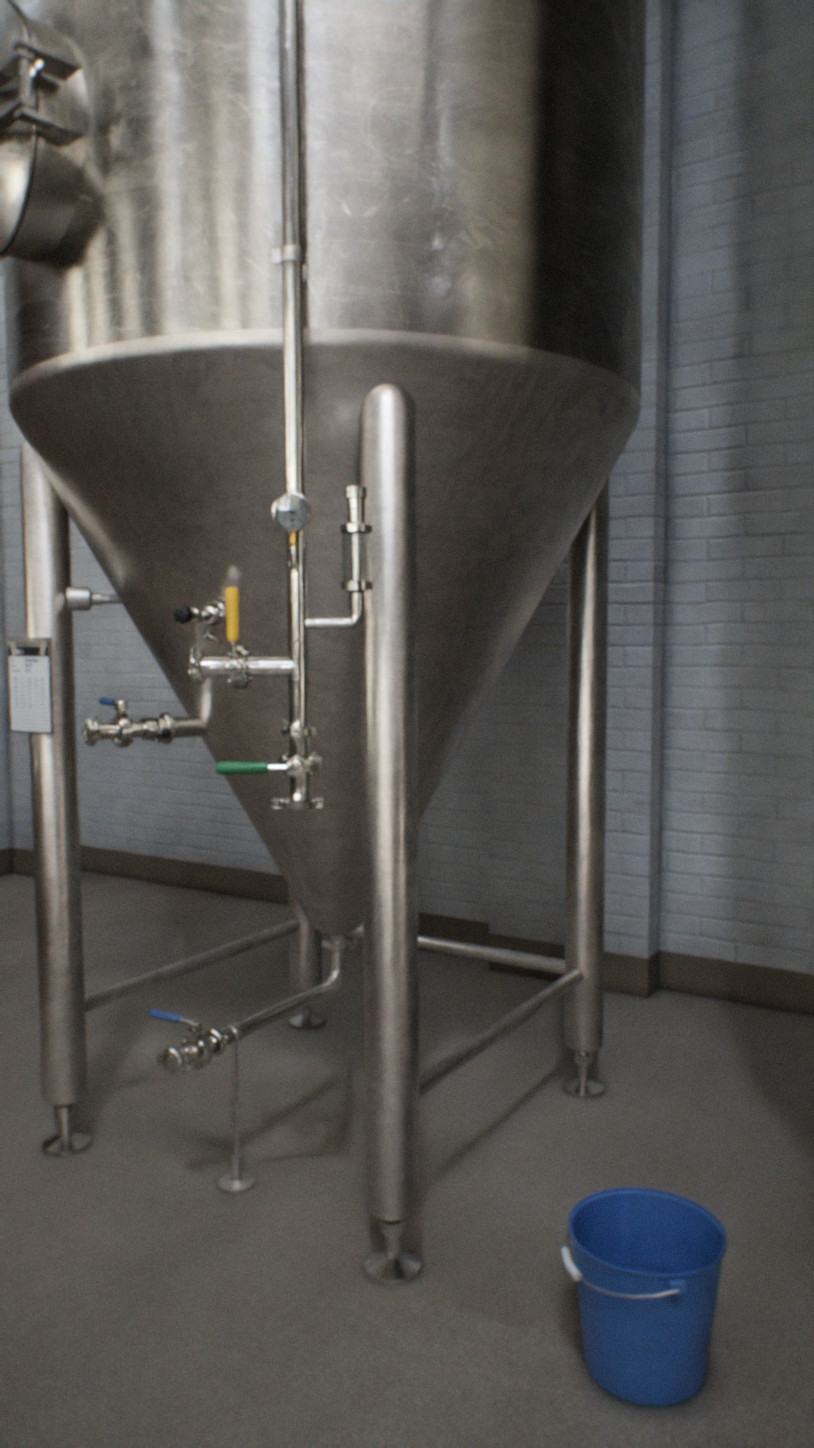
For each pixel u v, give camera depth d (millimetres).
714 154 3637
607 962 3936
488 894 4336
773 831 3702
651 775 3800
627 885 3870
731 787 3769
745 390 3641
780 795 3680
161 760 5637
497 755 4119
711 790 3809
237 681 1901
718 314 3670
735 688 3735
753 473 3647
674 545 3814
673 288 3747
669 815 3899
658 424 3711
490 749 4133
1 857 5912
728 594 3724
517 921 4126
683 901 3895
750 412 3637
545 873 4045
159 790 5662
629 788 3838
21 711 2623
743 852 3764
